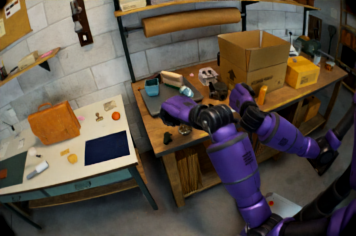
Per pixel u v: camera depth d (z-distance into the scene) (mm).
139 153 2013
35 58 985
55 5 926
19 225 1215
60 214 1458
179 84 1217
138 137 1922
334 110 2161
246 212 516
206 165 1667
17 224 1216
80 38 1149
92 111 1421
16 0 708
